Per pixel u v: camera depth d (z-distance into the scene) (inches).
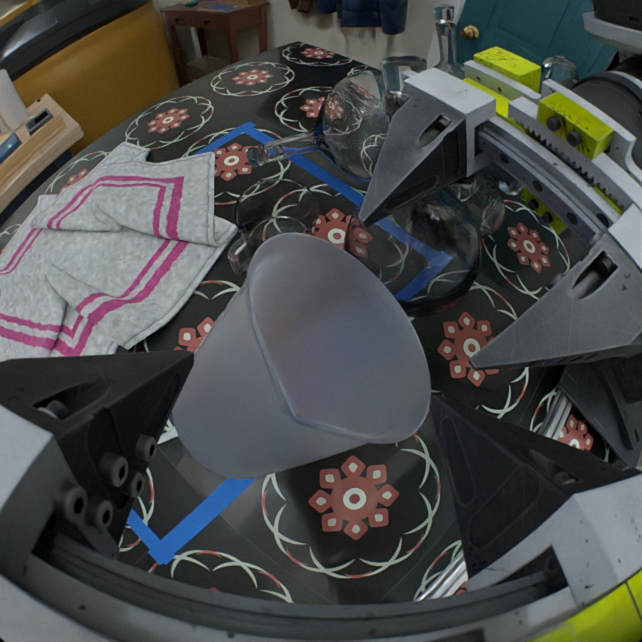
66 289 11.08
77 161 16.73
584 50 19.63
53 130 17.16
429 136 4.52
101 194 12.81
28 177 16.99
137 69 31.03
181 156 16.67
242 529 9.86
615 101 2.64
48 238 13.95
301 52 23.24
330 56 23.06
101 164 16.28
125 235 14.14
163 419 2.88
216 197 15.43
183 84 69.07
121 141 17.42
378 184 4.97
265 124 18.03
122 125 18.23
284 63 22.03
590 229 3.30
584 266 2.90
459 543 9.86
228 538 9.66
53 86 22.28
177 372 3.22
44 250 13.63
